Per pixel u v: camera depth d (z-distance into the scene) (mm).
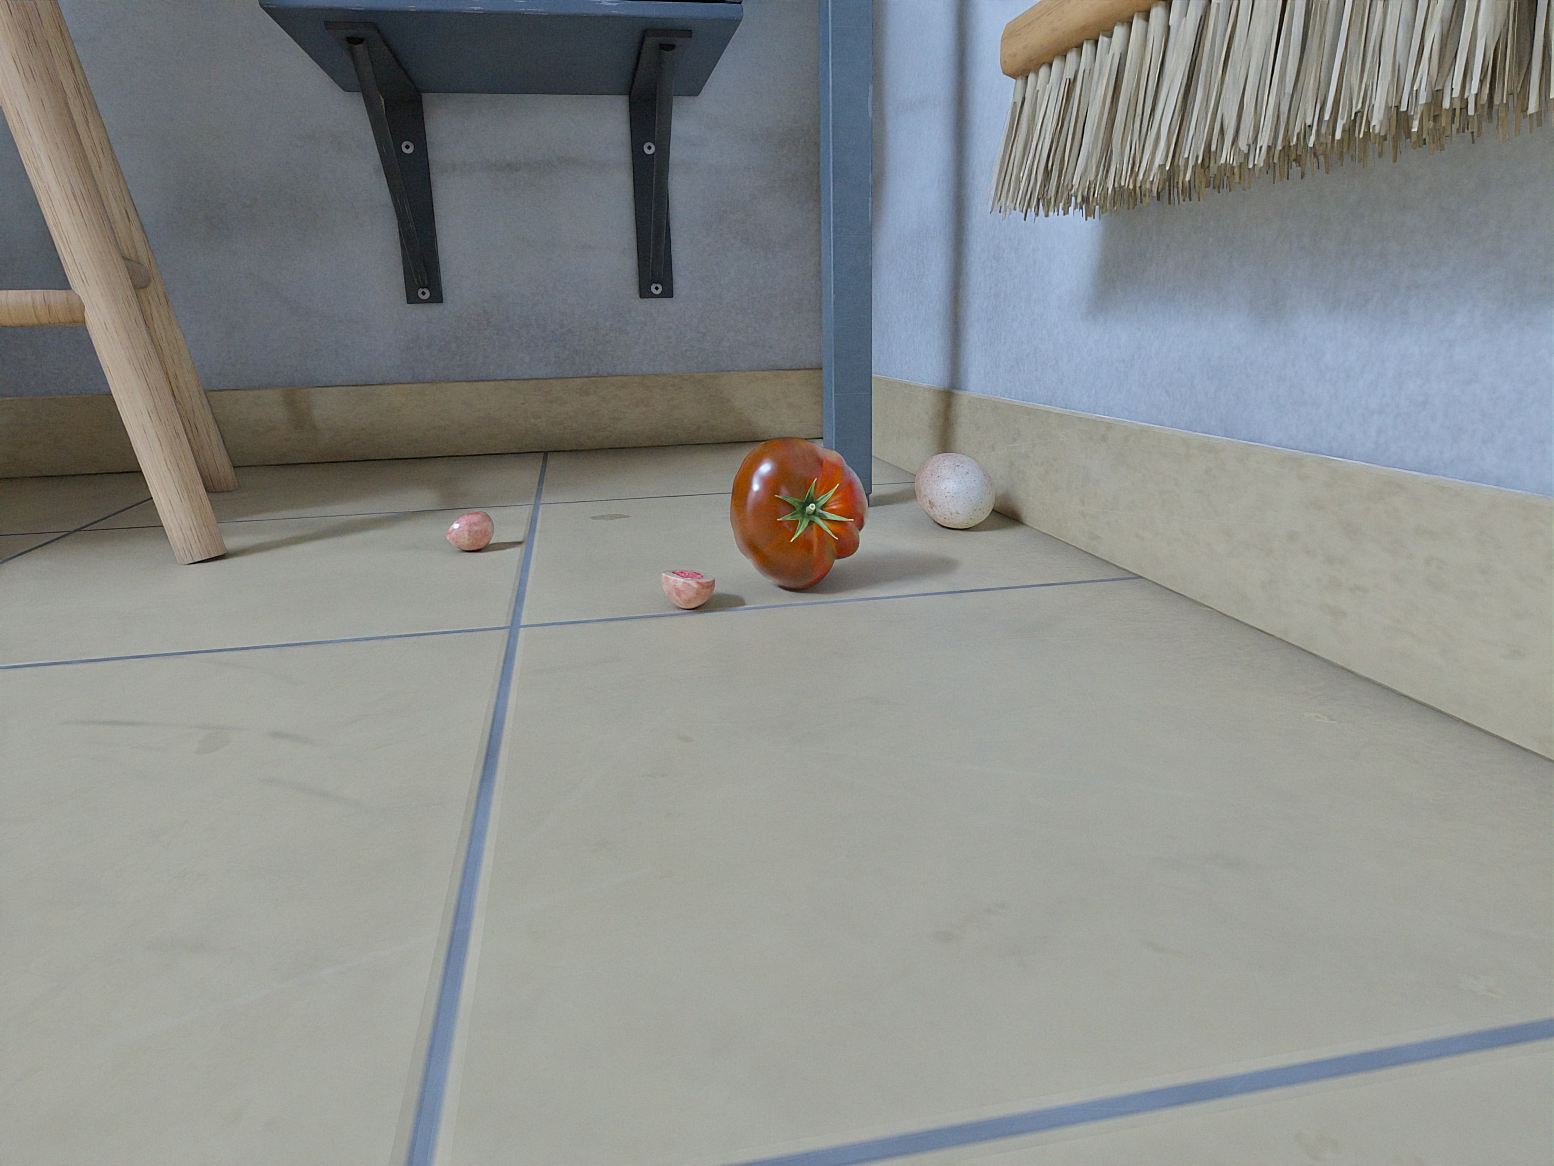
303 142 981
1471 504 327
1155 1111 179
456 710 372
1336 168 384
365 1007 212
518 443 1084
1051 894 246
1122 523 540
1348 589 383
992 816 284
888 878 255
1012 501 676
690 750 333
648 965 223
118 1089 191
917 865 260
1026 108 489
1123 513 538
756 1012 207
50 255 964
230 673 419
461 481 908
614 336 1083
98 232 586
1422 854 259
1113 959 221
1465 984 210
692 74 938
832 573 554
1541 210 304
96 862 272
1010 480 677
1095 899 243
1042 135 468
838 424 713
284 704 383
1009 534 638
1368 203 370
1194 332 478
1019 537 629
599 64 892
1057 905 241
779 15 1034
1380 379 370
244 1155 175
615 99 1025
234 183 979
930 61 785
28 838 286
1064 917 236
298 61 964
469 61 870
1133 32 396
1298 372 412
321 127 981
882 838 274
